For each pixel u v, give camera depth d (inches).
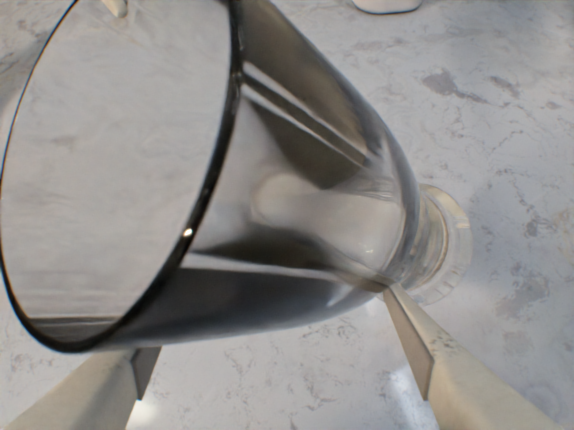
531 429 2.65
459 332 10.65
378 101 15.54
